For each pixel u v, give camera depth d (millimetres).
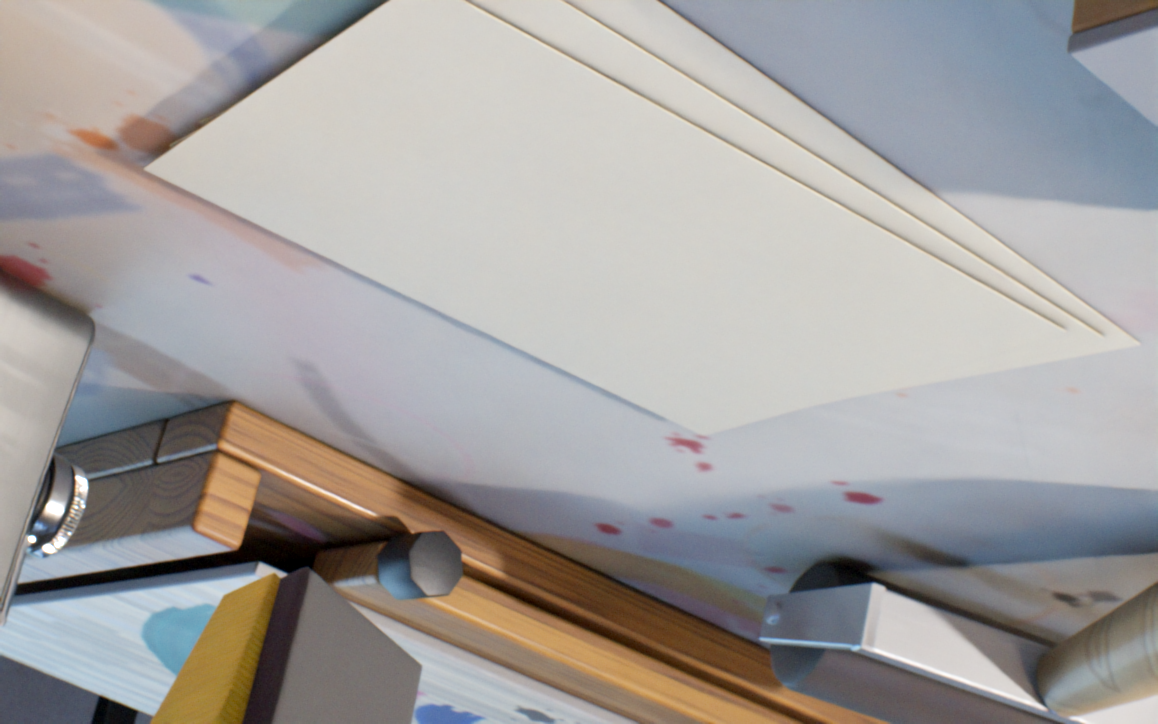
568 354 451
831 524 513
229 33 369
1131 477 441
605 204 384
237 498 534
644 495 527
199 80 387
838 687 521
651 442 493
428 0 336
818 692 524
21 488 486
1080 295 374
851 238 371
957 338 396
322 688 96
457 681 615
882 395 435
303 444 548
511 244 409
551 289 423
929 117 334
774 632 526
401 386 501
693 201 374
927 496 480
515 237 406
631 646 604
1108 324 380
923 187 354
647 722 622
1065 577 507
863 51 322
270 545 603
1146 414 411
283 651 96
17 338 491
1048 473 451
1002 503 473
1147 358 389
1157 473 436
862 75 328
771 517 519
